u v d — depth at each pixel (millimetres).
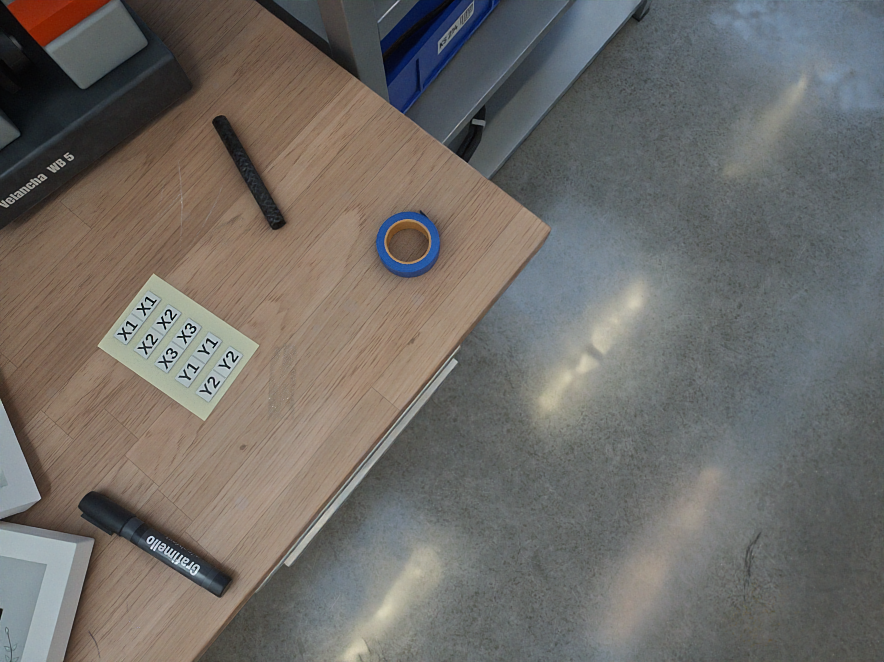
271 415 540
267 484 529
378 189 578
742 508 1378
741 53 1581
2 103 523
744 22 1598
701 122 1546
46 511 525
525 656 1321
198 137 587
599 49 1451
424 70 943
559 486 1385
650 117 1549
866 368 1435
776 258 1483
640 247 1487
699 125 1545
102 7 484
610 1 1472
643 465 1394
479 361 1436
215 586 498
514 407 1417
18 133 513
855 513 1376
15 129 509
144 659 504
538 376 1430
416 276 562
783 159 1529
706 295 1466
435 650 1323
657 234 1493
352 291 560
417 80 944
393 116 592
